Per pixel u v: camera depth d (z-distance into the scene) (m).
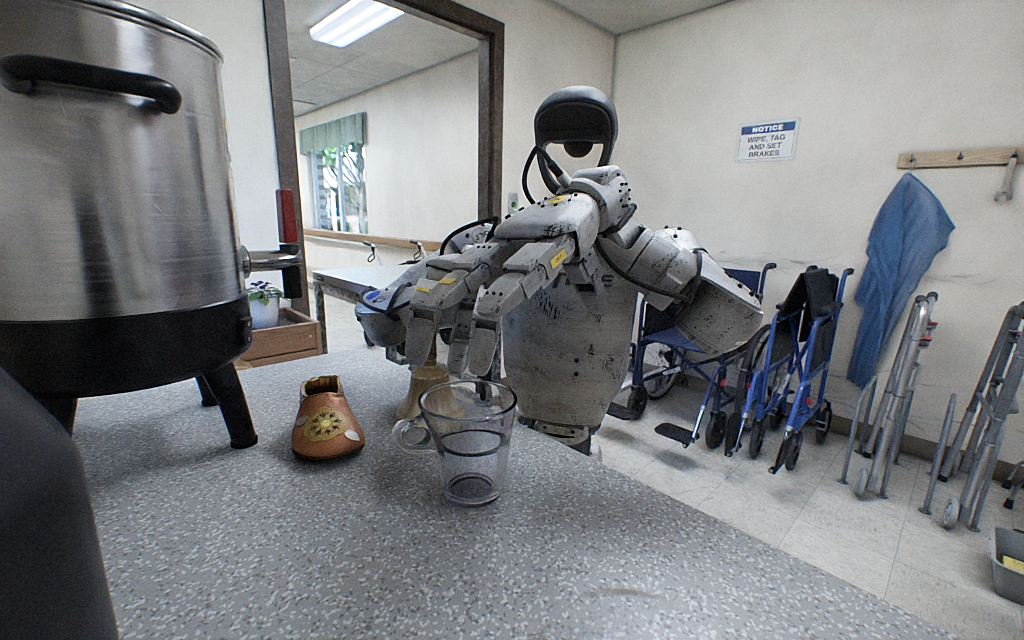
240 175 1.726
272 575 0.298
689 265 0.428
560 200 0.393
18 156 0.310
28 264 0.325
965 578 1.504
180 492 0.382
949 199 2.074
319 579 0.296
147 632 0.256
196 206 0.387
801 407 2.028
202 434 0.480
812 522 1.765
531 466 0.436
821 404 2.349
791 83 2.445
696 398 2.963
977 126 1.979
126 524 0.342
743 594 0.293
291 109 1.797
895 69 2.141
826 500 1.908
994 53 1.913
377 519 0.355
